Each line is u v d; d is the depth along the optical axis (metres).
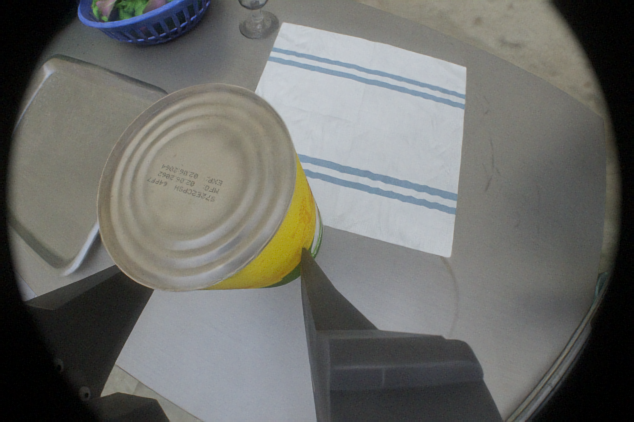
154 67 0.372
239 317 0.278
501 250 0.300
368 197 0.315
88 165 0.326
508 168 0.330
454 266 0.295
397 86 0.361
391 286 0.288
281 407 0.253
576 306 0.279
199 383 0.258
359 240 0.302
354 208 0.311
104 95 0.358
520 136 0.344
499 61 0.382
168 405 0.879
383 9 0.426
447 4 0.370
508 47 0.381
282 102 0.352
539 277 0.290
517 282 0.289
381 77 0.364
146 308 0.279
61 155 0.331
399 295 0.286
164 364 0.263
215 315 0.278
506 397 0.253
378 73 0.366
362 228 0.304
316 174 0.323
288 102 0.352
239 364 0.265
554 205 0.316
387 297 0.285
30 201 0.311
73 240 0.298
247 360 0.266
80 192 0.316
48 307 0.069
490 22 0.361
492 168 0.329
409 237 0.303
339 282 0.289
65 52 0.389
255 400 0.255
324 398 0.059
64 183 0.319
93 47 0.389
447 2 0.367
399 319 0.279
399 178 0.323
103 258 0.293
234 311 0.280
